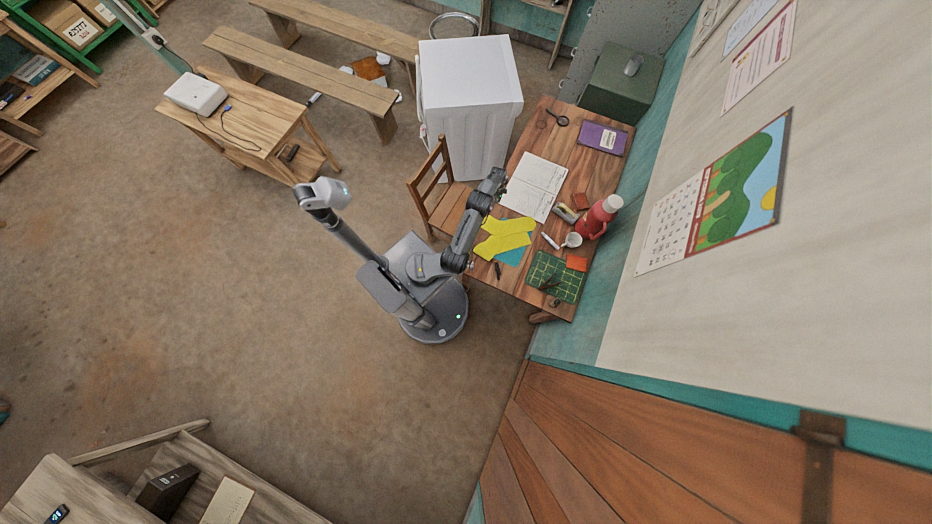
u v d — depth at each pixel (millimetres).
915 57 461
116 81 2935
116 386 2030
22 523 1150
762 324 512
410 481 1866
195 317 2187
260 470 1878
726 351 557
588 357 1114
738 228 661
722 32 1224
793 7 821
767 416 442
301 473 1875
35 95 2614
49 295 2232
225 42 2519
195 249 2362
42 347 2109
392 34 2568
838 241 453
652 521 550
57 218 2441
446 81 1823
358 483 1860
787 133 643
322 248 2375
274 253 2357
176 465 1700
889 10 538
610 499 679
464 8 3115
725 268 649
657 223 1042
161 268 2308
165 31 3173
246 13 3277
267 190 2545
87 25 2797
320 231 2423
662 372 698
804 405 404
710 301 650
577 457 886
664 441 602
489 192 1046
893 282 371
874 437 329
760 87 811
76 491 1185
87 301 2219
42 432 1936
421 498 1837
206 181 2569
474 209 1027
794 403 417
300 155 2371
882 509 302
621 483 667
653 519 550
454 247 1053
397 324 2184
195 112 1887
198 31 3177
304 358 2100
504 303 2242
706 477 489
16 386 2025
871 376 353
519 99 1783
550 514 898
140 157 2644
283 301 2232
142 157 2644
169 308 2207
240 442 1928
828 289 438
